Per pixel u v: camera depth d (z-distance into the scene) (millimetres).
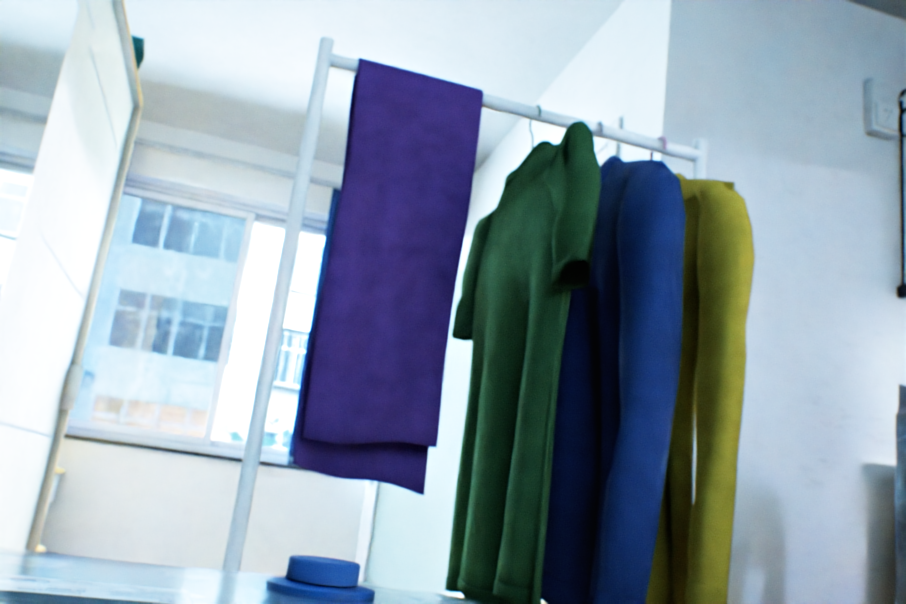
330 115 3963
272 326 1089
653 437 947
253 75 3673
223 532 3995
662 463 944
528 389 1030
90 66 2354
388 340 1118
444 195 1185
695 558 975
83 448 3894
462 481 1269
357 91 1185
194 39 3436
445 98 1225
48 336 2483
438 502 3530
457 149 1211
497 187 3927
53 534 3785
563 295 1021
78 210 2560
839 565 2242
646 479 936
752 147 2450
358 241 1136
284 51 3439
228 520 4013
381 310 1120
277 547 4052
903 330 2472
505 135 3935
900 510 1162
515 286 1173
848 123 2577
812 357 2357
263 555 4026
